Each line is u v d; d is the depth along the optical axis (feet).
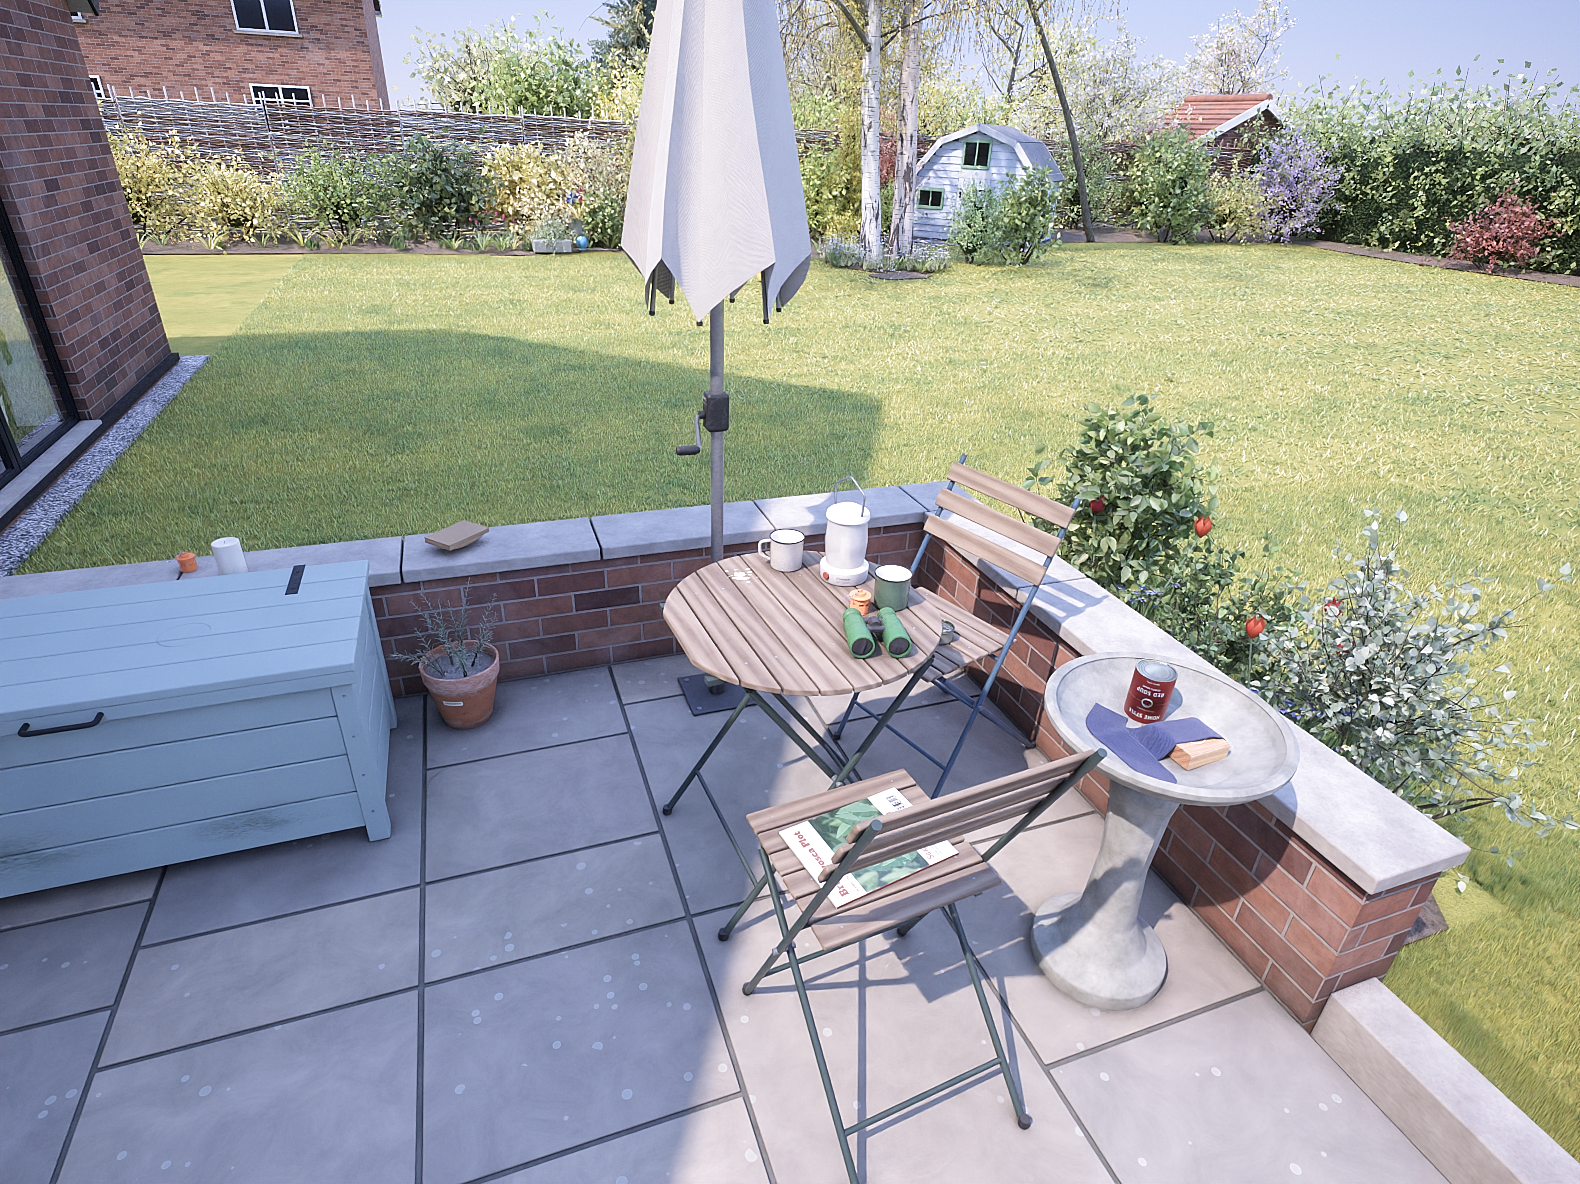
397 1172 5.054
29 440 15.570
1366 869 5.435
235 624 6.886
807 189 47.045
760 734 8.847
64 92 17.300
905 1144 5.306
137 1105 5.333
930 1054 5.833
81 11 18.376
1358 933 5.755
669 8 6.436
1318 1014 6.158
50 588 7.891
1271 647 8.046
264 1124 5.263
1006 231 43.792
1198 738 5.474
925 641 6.108
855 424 19.335
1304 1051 5.961
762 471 16.329
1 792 6.113
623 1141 5.257
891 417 19.870
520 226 42.401
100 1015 5.850
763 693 9.492
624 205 43.362
